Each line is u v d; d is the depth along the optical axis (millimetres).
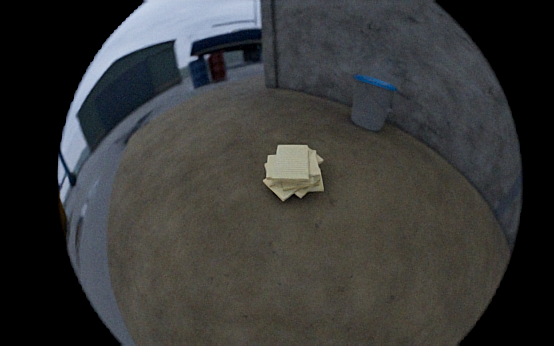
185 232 373
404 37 340
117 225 340
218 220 406
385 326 181
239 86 1686
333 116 853
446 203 395
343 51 717
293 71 1135
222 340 177
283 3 566
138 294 186
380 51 541
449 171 530
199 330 182
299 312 245
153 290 222
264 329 214
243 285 288
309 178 403
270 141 665
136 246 305
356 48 637
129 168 635
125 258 255
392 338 146
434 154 632
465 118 337
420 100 566
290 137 683
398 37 371
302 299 267
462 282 151
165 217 402
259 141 669
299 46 895
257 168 548
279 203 445
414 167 544
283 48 998
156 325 137
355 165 549
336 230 381
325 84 1027
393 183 483
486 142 234
